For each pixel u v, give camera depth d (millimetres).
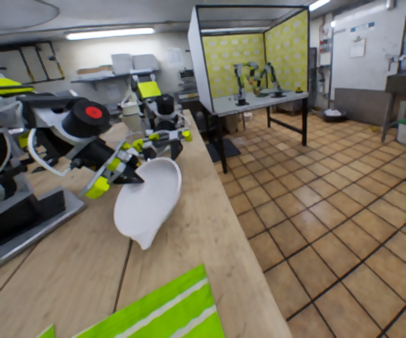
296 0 1982
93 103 251
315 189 1304
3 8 1150
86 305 198
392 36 1888
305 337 560
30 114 198
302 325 594
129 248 277
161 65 2613
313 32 3021
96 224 335
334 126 2484
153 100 480
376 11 1980
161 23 2095
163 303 194
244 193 1385
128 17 1779
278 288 726
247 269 223
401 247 794
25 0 1123
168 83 2721
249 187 1446
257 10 2165
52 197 412
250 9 2096
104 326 175
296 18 1744
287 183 1424
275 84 1744
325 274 749
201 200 371
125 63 2148
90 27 1832
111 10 1551
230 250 253
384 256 772
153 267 241
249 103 1592
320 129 2453
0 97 214
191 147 672
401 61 1882
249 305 184
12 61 1928
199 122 2676
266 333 159
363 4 2128
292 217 1089
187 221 319
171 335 164
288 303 668
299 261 824
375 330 541
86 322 180
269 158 1870
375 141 1872
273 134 2528
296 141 2185
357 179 1333
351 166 1509
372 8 2013
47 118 211
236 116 2730
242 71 2459
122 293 210
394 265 726
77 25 1739
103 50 2278
